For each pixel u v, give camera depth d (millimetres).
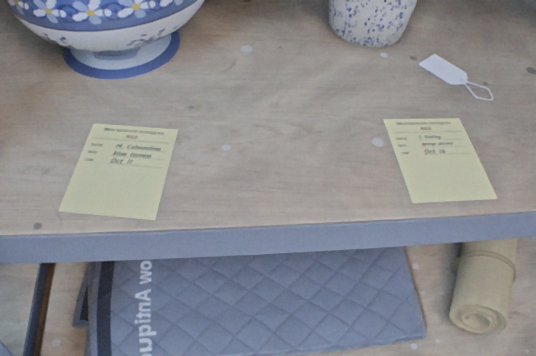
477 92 563
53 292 850
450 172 479
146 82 546
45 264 911
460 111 539
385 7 559
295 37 614
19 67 557
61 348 786
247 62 576
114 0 433
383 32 588
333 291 835
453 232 463
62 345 790
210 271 851
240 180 461
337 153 489
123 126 499
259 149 487
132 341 762
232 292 827
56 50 579
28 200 435
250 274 850
